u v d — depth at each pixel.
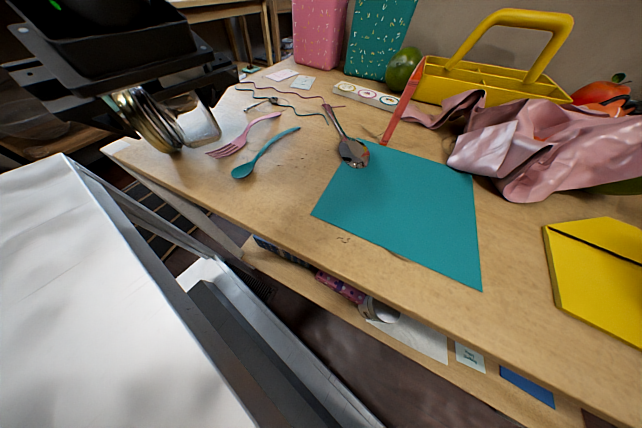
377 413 0.581
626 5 0.263
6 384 0.131
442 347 0.519
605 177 0.167
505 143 0.178
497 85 0.317
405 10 0.295
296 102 0.316
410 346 0.518
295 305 0.758
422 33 0.378
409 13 0.295
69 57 0.095
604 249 0.163
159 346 0.148
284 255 0.627
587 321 0.125
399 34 0.319
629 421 0.099
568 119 0.212
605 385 0.107
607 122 0.181
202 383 0.136
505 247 0.160
